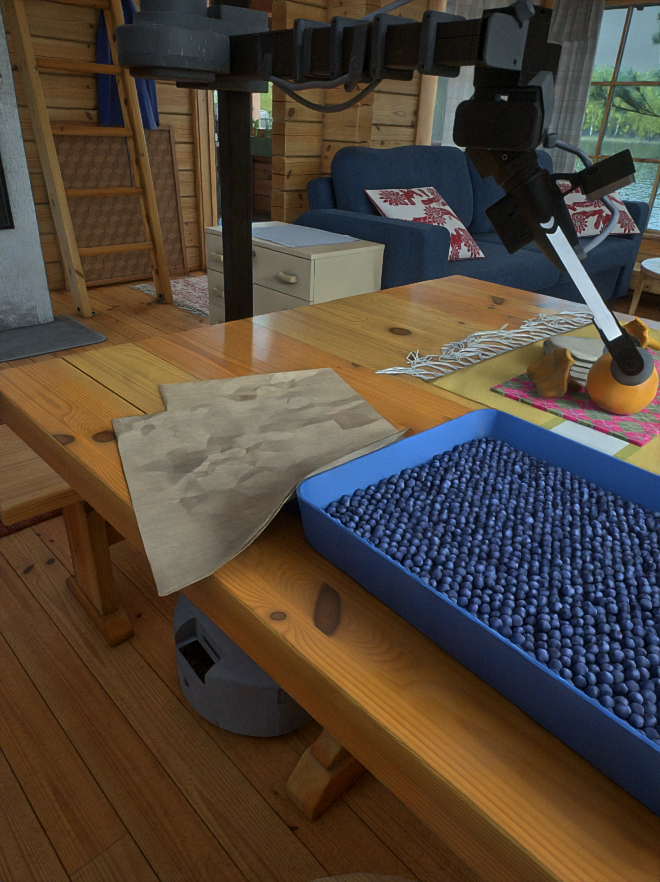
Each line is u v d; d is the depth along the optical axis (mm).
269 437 581
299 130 3111
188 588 441
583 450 505
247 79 783
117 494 490
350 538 384
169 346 800
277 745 1098
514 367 787
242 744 1097
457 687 336
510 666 311
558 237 591
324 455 555
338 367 762
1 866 903
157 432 581
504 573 393
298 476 520
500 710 324
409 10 3324
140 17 750
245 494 492
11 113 2712
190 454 545
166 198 3979
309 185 2874
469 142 551
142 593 1429
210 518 461
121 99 3276
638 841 267
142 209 3458
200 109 3908
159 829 960
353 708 327
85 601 1336
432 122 3794
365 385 714
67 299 3563
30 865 906
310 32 641
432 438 521
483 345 857
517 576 391
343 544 394
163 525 452
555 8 3956
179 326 3215
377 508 454
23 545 1561
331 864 927
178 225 4092
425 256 2339
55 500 1027
